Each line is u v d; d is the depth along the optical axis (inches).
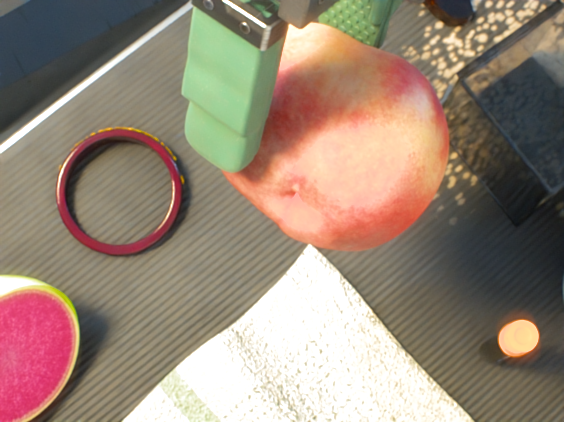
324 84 15.49
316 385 22.66
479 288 23.44
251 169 15.93
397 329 23.17
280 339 22.80
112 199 23.59
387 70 15.92
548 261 23.63
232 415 22.33
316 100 15.40
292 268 23.18
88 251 23.30
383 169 15.51
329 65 15.67
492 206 23.87
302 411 22.30
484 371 23.02
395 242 23.60
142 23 41.14
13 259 23.20
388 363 22.79
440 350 23.09
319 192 15.59
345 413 22.55
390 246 23.58
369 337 22.89
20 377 21.26
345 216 15.82
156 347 22.88
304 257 23.24
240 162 15.27
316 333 22.88
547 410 22.87
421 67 24.56
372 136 15.38
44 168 23.69
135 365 22.78
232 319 23.08
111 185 23.66
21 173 23.64
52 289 21.02
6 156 23.72
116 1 40.20
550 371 23.07
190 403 22.39
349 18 17.04
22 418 21.74
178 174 23.27
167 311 23.07
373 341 22.88
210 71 14.20
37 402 21.87
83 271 23.20
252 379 22.08
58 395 22.56
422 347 23.10
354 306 23.01
